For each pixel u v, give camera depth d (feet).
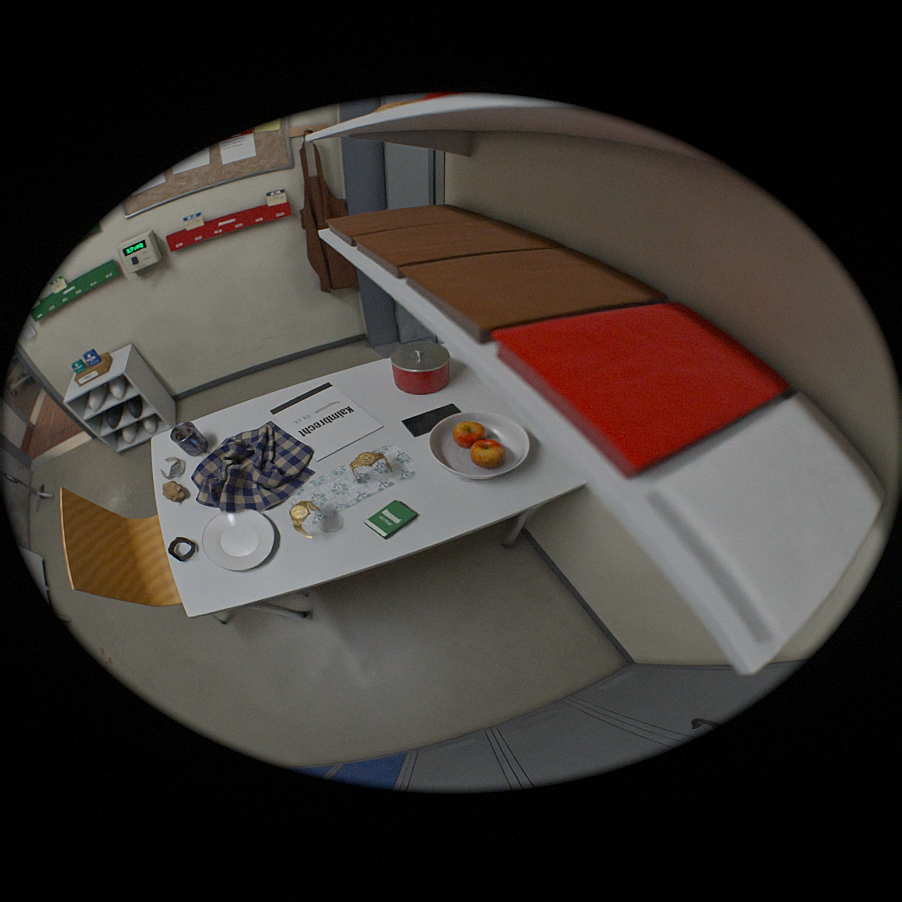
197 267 4.653
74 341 4.239
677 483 0.860
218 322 5.848
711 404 1.051
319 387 3.662
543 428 1.149
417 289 1.612
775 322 1.117
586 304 1.404
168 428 6.135
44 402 7.043
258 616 4.219
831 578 0.634
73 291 3.388
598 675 3.724
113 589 2.313
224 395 6.871
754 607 0.640
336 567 2.539
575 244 1.876
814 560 0.681
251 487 2.934
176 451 3.164
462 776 1.728
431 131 1.641
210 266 4.775
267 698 3.364
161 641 3.682
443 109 0.560
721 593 0.767
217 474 3.002
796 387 1.173
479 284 1.473
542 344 1.193
